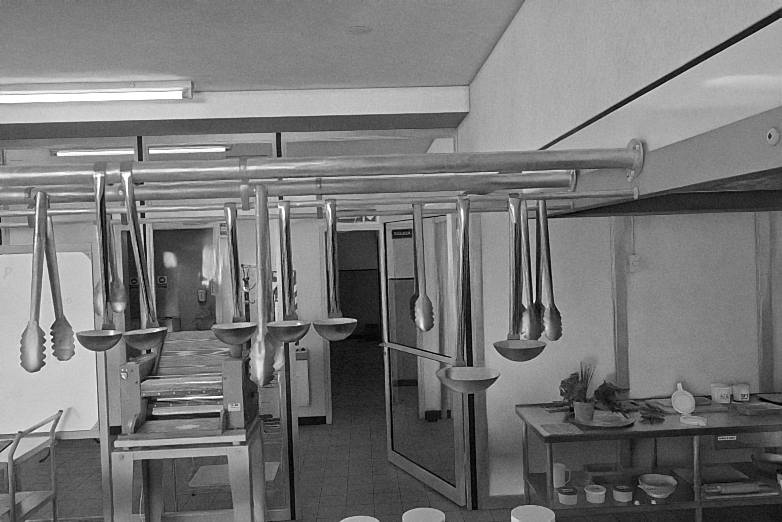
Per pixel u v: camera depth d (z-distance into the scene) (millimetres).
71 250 3686
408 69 3467
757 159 823
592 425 3830
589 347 4445
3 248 3667
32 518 4527
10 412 3679
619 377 4437
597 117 1862
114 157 6080
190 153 6004
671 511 4264
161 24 2671
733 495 3818
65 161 6216
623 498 3868
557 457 4446
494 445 4423
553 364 4435
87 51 2981
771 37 798
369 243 13231
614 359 4455
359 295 13238
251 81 3595
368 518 1746
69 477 5360
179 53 3058
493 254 4402
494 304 4408
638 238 4450
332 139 4334
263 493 4177
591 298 4440
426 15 2676
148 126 3954
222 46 2978
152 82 3520
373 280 13247
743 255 4488
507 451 4429
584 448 4455
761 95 822
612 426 3756
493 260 4403
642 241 4452
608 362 4453
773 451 4499
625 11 1608
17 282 3670
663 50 1417
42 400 3687
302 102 3807
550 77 2245
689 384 4484
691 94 994
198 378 3762
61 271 3681
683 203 2071
